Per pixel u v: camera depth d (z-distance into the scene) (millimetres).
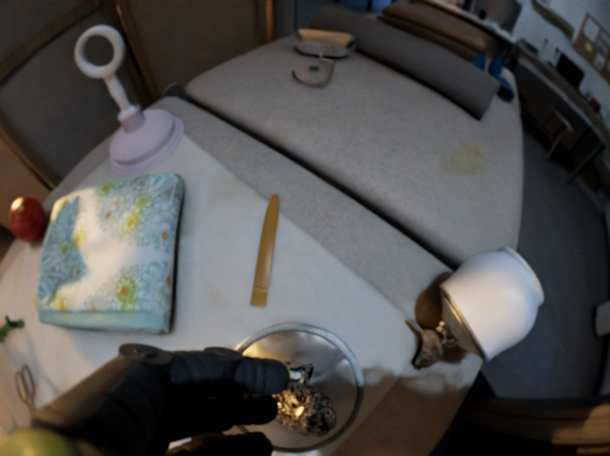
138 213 216
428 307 217
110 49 429
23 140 266
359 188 304
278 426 105
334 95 389
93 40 357
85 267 188
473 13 1244
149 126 295
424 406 168
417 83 432
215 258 241
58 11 204
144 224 210
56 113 343
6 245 778
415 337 202
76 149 441
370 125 348
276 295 224
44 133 326
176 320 208
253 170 299
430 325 208
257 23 611
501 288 131
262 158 309
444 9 1160
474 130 365
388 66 467
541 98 1351
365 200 306
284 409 85
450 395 170
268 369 68
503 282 132
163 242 210
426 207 277
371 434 160
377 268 238
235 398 70
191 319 209
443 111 385
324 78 416
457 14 1121
